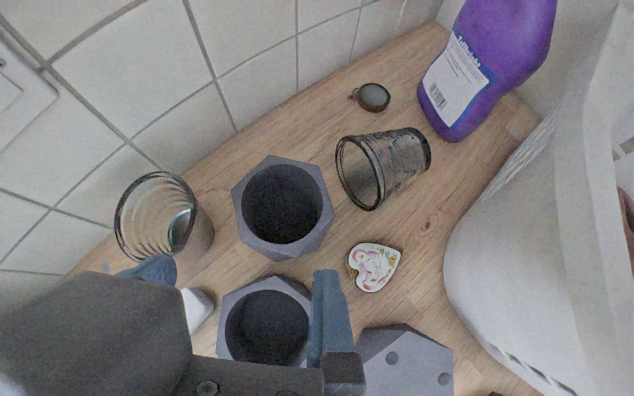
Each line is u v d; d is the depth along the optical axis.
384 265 0.260
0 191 0.127
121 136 0.196
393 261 0.263
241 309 0.247
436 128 0.339
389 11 0.321
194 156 0.296
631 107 0.216
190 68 0.196
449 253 0.274
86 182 0.195
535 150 0.187
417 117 0.355
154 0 0.129
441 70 0.289
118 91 0.161
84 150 0.171
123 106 0.174
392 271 0.262
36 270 0.204
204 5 0.158
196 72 0.204
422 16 0.393
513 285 0.137
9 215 0.143
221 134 0.302
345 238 0.297
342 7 0.258
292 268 0.283
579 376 0.095
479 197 0.312
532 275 0.117
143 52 0.153
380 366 0.194
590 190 0.066
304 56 0.291
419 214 0.311
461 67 0.256
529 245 0.122
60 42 0.104
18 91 0.095
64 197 0.186
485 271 0.177
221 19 0.178
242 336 0.240
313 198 0.289
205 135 0.282
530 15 0.161
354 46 0.344
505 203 0.169
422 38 0.413
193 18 0.163
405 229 0.304
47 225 0.185
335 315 0.076
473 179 0.332
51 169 0.156
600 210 0.062
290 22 0.231
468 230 0.235
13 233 0.156
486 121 0.366
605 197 0.064
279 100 0.333
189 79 0.205
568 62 0.288
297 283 0.247
